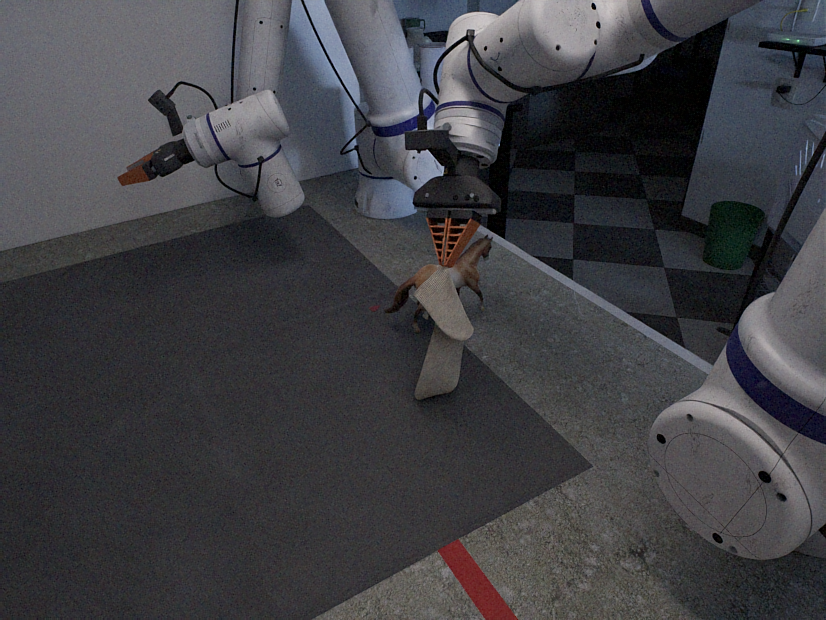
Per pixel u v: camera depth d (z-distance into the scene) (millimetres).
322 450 812
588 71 679
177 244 1421
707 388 517
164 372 981
